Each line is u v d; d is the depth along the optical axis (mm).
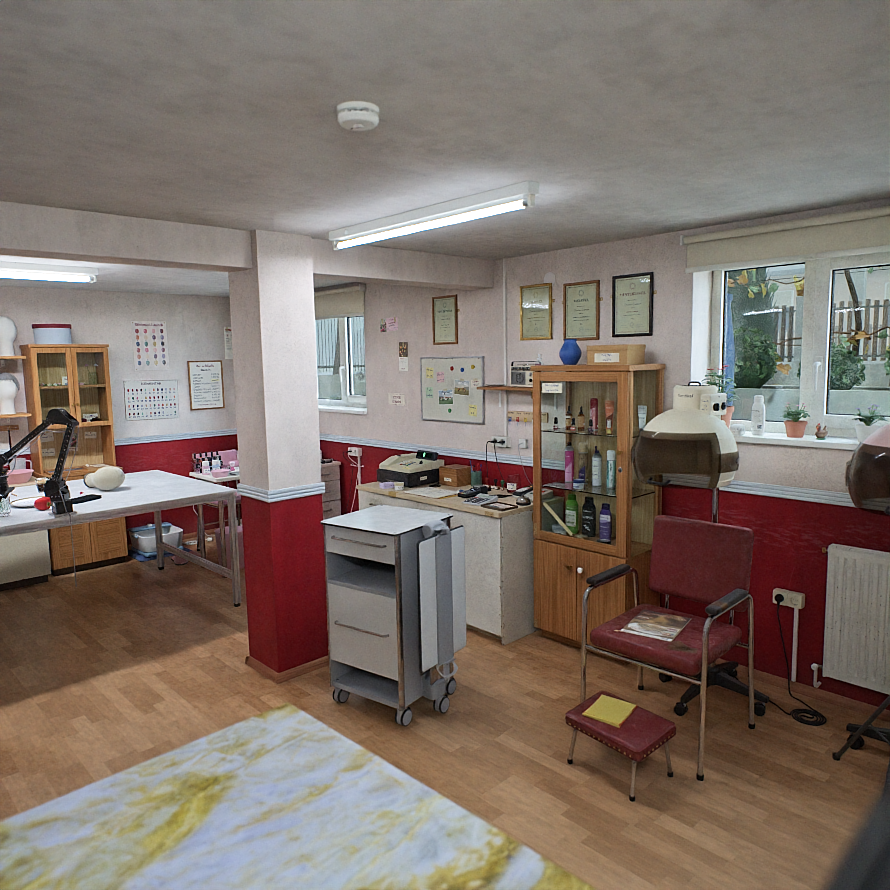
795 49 1426
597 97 1669
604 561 3586
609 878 2138
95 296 5717
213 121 1782
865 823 287
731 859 2208
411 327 5047
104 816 1209
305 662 3599
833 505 3099
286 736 1455
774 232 3158
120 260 2965
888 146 2119
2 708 3280
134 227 2913
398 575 2937
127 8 1209
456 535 3108
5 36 1302
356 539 3053
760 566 3363
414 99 1659
